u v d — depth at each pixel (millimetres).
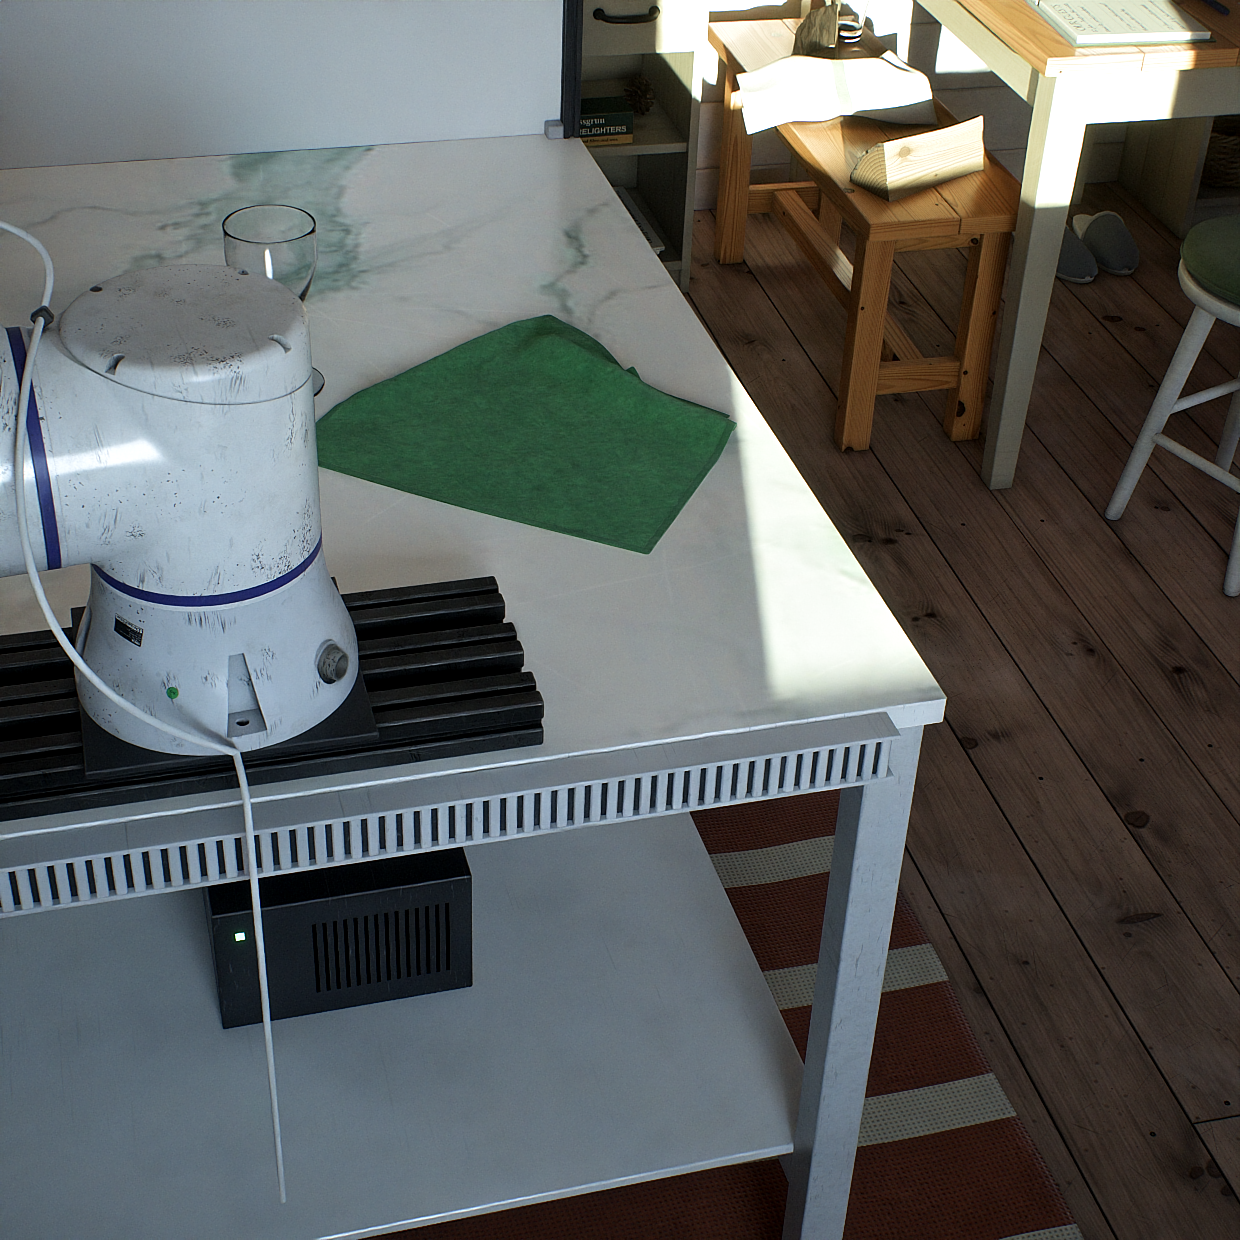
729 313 3802
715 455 1805
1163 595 3078
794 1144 1878
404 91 2336
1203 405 3579
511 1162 1851
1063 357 3708
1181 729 2806
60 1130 1862
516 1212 2083
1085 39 2874
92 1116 1876
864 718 1508
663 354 1965
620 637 1575
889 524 3214
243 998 1952
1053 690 2868
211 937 1961
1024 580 3096
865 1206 2108
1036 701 2845
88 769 1348
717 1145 1877
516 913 2119
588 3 3468
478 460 1783
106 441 1237
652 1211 2091
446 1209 1806
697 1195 2110
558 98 2392
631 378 1877
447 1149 1861
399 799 1411
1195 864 2576
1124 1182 2154
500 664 1488
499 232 2180
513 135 2404
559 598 1616
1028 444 3440
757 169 4165
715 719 1495
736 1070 1953
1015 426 3247
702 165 4131
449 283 2073
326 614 1396
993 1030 2326
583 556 1667
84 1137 1856
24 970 2025
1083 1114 2228
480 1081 1929
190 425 1241
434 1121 1887
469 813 1427
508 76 2360
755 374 3608
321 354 1936
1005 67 3084
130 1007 1989
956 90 4176
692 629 1588
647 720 1491
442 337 1975
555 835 2222
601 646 1564
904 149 3137
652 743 1472
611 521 1709
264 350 1247
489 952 2071
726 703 1511
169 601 1317
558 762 1451
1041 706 2835
